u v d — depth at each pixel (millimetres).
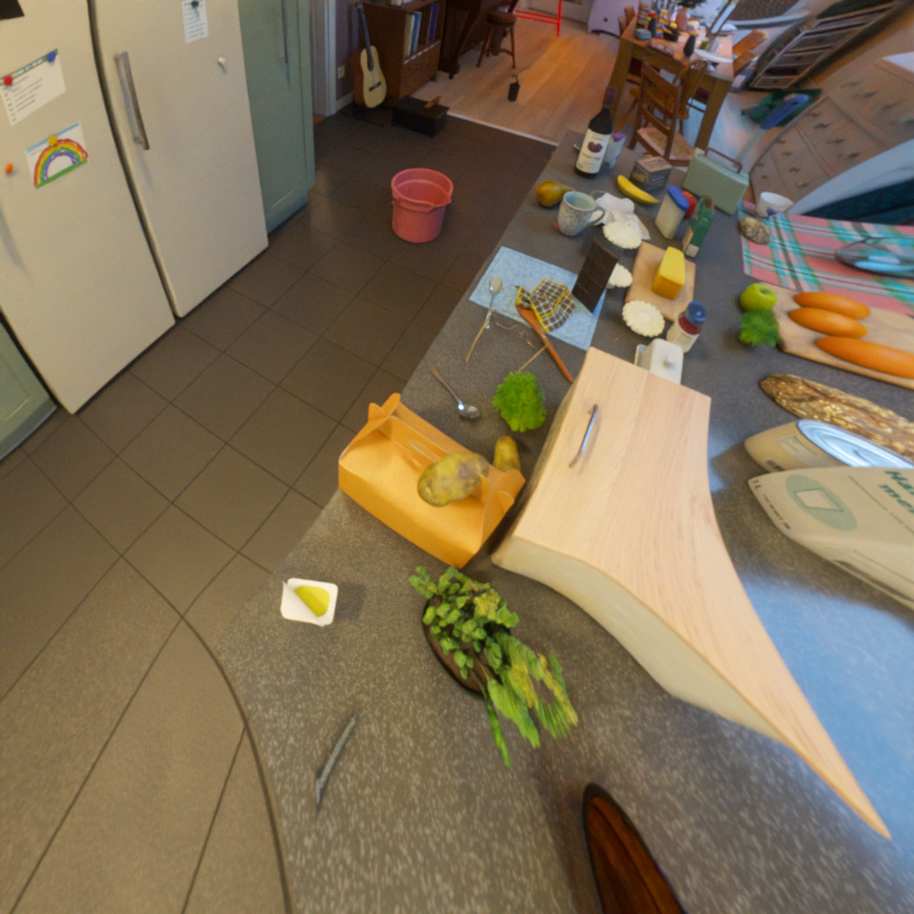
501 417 877
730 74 3098
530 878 514
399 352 2078
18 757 1170
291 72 2220
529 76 4521
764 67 5155
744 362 946
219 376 1965
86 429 1736
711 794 559
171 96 1638
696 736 573
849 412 841
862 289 1145
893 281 1174
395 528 711
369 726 532
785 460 747
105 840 1104
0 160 1151
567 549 530
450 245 2627
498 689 454
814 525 682
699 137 3369
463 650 513
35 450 1615
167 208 1821
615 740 555
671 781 554
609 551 522
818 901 553
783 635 640
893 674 651
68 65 1242
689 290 1109
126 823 1105
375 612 608
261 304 2269
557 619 598
